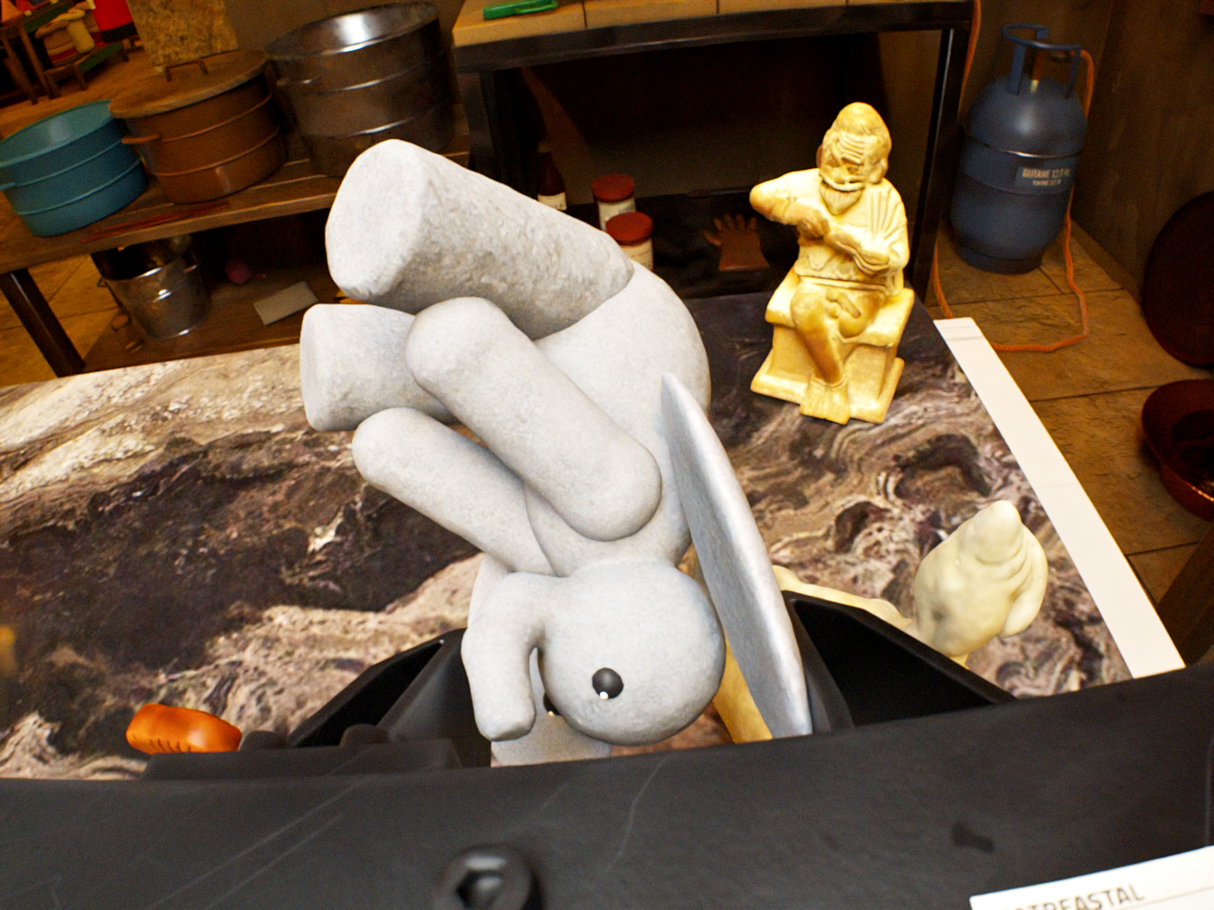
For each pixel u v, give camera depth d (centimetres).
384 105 143.3
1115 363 159.8
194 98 138.6
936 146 136.2
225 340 181.1
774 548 37.9
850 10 118.8
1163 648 31.0
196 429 50.5
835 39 176.1
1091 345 165.3
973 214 182.7
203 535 42.9
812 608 9.8
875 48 177.7
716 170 199.7
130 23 169.7
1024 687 30.6
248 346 178.8
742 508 8.0
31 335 168.1
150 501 45.6
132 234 150.8
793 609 9.7
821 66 180.8
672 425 10.0
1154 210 169.2
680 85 183.4
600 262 11.4
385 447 12.1
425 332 9.8
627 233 158.7
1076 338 165.3
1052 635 32.2
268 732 5.1
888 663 8.9
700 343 12.7
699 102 186.6
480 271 9.8
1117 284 182.1
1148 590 117.5
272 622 37.8
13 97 530.7
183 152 146.6
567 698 10.5
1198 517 126.1
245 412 51.3
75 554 42.9
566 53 122.7
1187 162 154.0
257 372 54.7
